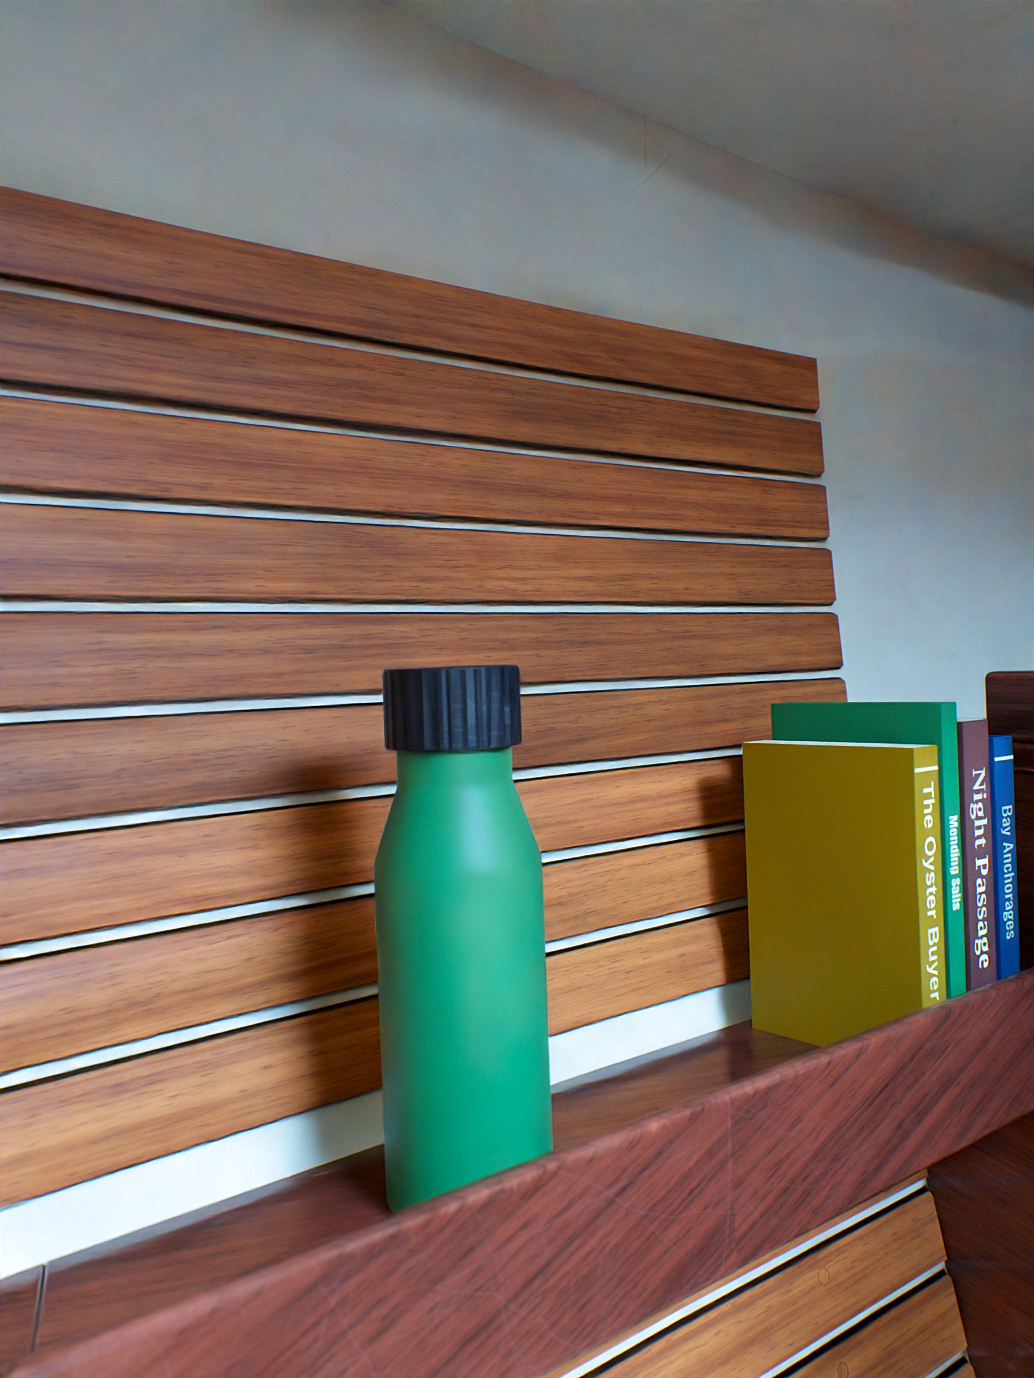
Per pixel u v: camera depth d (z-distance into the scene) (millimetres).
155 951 569
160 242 631
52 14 615
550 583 775
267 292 668
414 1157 515
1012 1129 792
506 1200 442
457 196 773
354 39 732
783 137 912
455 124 776
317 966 621
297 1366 386
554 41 785
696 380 883
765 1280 757
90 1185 537
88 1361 343
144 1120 547
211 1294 371
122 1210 543
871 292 1037
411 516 730
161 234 631
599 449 822
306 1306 388
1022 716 750
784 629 912
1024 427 1165
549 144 825
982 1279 827
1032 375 1177
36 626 563
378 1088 639
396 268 740
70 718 578
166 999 567
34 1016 528
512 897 515
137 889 570
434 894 507
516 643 749
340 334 702
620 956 753
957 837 706
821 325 994
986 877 725
